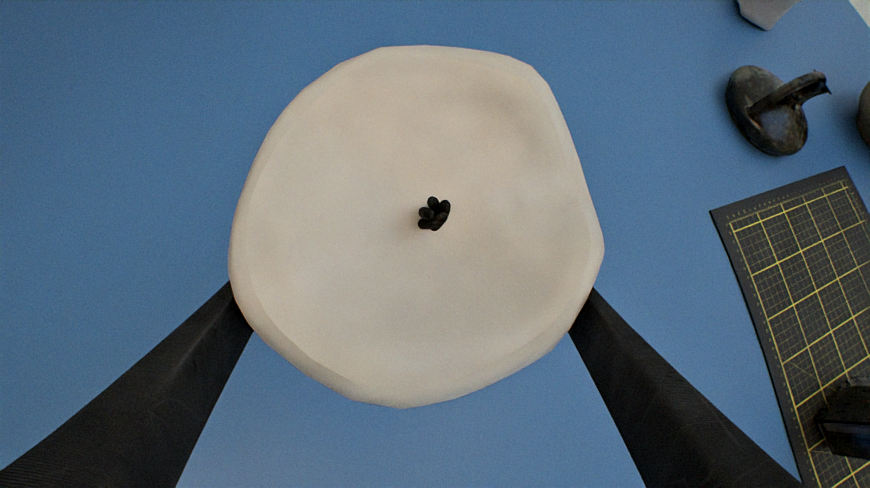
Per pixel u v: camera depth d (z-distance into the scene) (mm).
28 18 403
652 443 63
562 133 90
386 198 86
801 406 389
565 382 371
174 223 365
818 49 561
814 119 511
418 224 87
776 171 470
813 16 585
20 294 327
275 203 77
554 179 92
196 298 351
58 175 361
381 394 76
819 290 431
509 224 89
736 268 420
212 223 369
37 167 360
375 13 450
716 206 440
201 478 314
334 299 77
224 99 402
